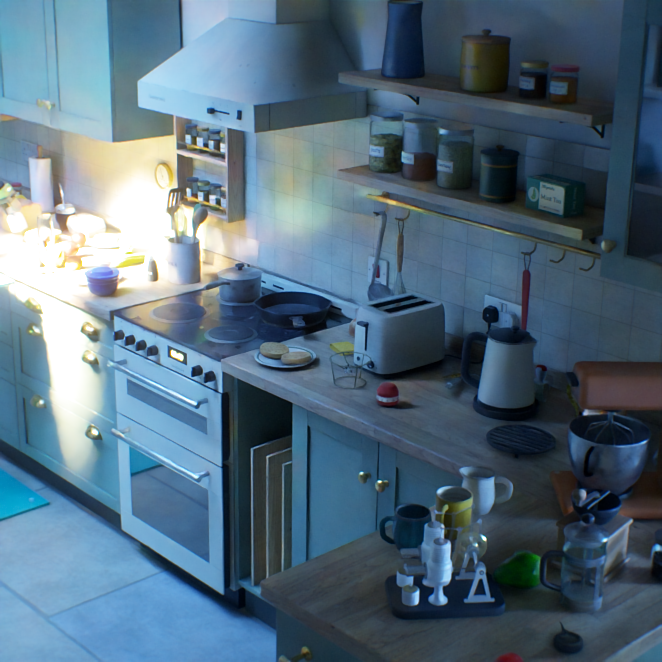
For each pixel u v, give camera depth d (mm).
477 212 3492
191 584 4399
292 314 4148
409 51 3667
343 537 3685
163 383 4171
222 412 3983
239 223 4671
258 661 3970
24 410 5021
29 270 4742
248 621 4184
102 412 4574
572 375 2929
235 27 4050
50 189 5522
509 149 3531
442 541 2514
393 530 2769
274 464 3943
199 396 4030
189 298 4467
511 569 2612
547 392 3595
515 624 2515
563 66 3270
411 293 3911
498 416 3471
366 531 3589
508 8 3568
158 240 5078
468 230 3837
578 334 3608
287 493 3905
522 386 3463
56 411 4815
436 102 3844
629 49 2927
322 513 3736
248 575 4188
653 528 2901
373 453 3495
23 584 4383
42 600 4288
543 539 2844
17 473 5202
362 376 3770
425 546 2588
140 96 4161
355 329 3804
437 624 2511
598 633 2489
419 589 2600
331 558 2751
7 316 4951
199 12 4608
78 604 4271
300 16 4005
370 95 4047
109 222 5322
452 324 3970
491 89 3452
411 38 3660
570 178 3515
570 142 3495
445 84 3593
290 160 4383
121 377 4361
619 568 2713
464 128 3617
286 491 3900
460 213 3847
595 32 3371
